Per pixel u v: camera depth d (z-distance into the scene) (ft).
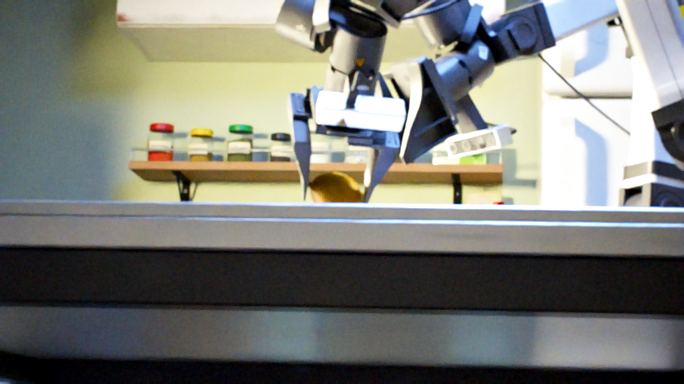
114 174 11.567
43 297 3.742
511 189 11.246
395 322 5.436
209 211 3.720
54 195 11.588
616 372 7.736
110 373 7.971
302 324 5.622
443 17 6.262
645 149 6.697
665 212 3.617
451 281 3.656
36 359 7.984
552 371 7.763
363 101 5.457
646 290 3.610
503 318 5.173
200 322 5.661
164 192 11.504
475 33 6.371
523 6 6.505
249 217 3.710
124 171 11.563
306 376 7.873
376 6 5.516
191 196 11.477
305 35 5.656
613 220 3.625
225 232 3.694
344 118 5.444
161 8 10.679
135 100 11.649
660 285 3.609
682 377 7.290
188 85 11.627
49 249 3.763
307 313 5.206
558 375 7.756
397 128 5.491
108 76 11.703
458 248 3.635
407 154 5.996
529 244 3.621
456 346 6.421
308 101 5.910
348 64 5.605
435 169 10.870
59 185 11.597
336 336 6.103
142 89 11.658
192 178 11.405
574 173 8.884
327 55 11.340
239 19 10.608
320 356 7.260
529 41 6.384
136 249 3.739
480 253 3.633
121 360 7.972
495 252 3.627
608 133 8.904
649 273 3.616
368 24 5.588
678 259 3.618
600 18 6.642
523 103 11.346
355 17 5.610
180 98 11.615
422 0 5.679
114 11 11.788
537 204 10.390
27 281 3.753
